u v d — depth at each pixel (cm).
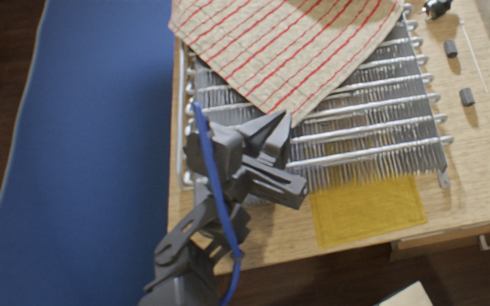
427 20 78.4
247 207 62.0
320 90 65.3
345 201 62.4
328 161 60.9
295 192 45.2
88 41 171.2
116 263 132.0
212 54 68.5
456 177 64.4
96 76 163.5
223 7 73.4
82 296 127.5
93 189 142.8
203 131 35.2
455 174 64.6
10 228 136.6
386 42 71.0
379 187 63.4
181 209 61.7
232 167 39.8
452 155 66.0
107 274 130.5
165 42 171.3
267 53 68.7
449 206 62.3
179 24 72.3
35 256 132.7
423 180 64.1
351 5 73.7
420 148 62.8
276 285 129.6
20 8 179.0
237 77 66.4
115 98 159.1
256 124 51.1
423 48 75.4
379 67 69.3
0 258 132.3
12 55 167.9
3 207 139.7
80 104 157.8
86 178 144.6
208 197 46.2
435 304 127.5
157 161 147.7
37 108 156.9
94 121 154.6
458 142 67.0
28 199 141.1
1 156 148.2
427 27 77.6
